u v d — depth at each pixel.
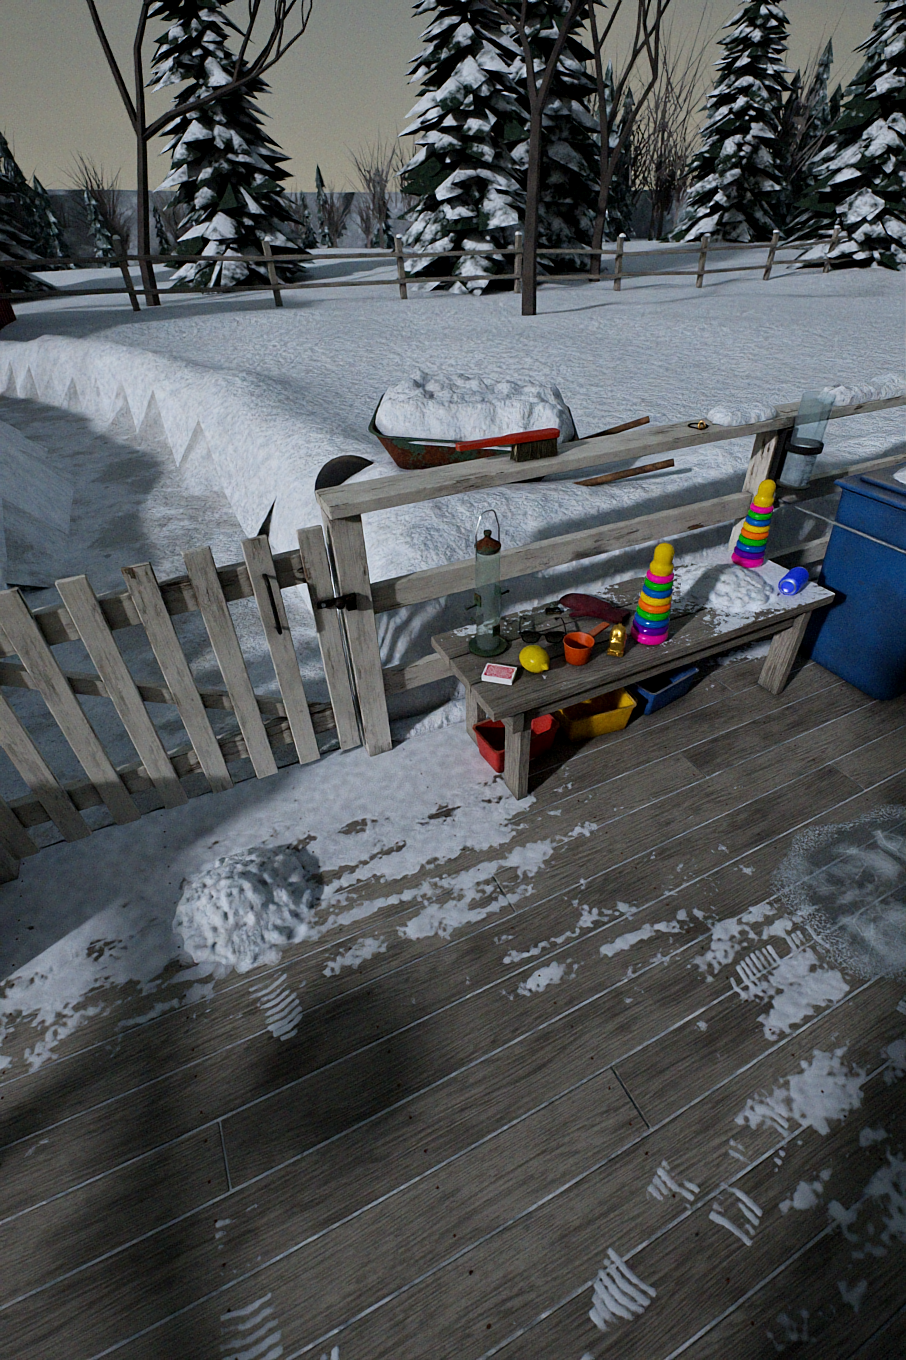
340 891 1.699
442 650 1.832
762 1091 1.271
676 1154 1.190
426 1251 1.086
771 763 2.026
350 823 1.885
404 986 1.479
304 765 2.090
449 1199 1.146
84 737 1.610
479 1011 1.427
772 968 1.483
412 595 1.853
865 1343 0.966
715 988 1.448
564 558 2.038
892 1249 1.057
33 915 1.657
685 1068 1.313
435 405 2.511
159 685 1.662
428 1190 1.158
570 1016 1.411
